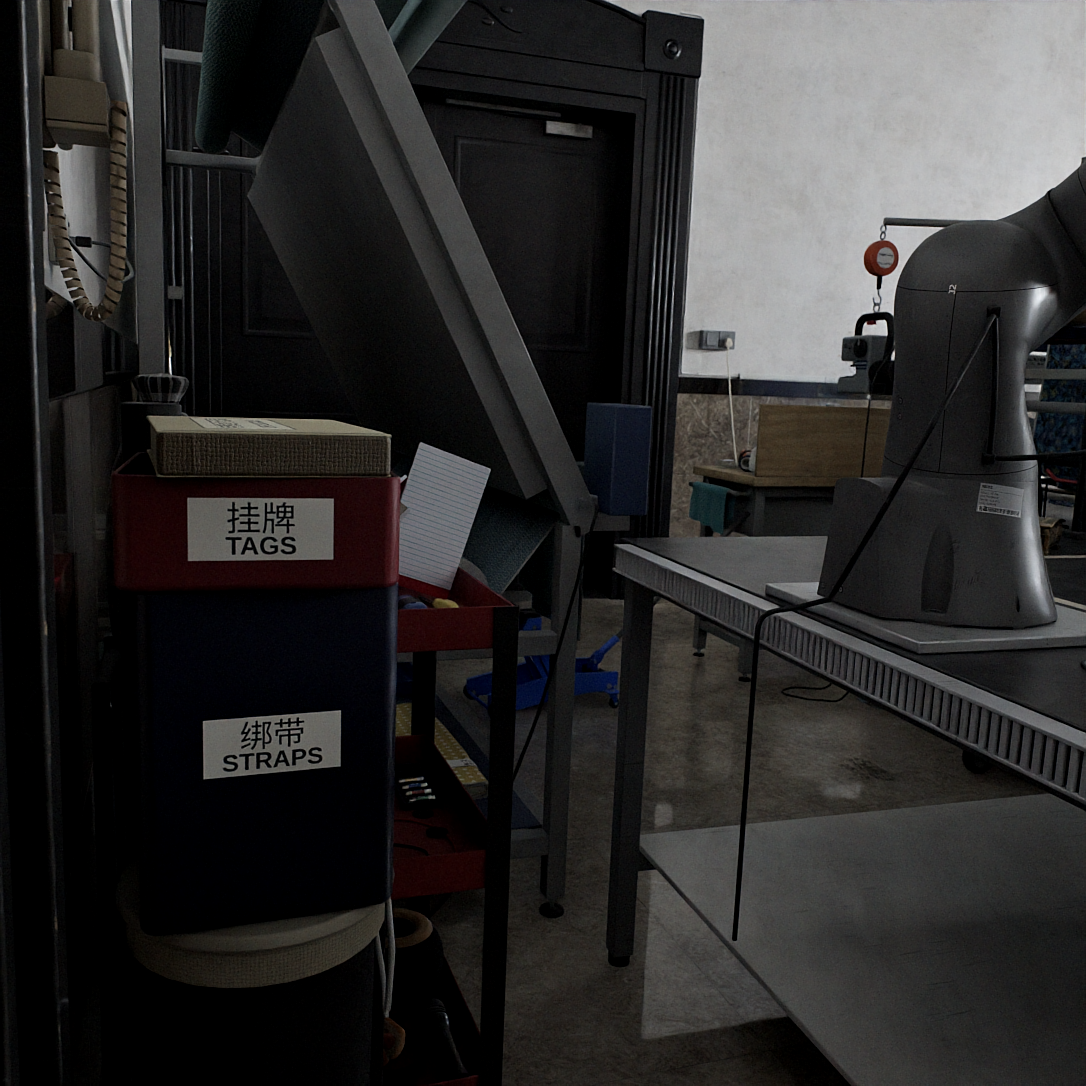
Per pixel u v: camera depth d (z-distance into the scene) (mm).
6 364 498
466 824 1400
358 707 713
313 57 1747
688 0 4735
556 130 4756
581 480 1909
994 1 5256
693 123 4795
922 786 2793
